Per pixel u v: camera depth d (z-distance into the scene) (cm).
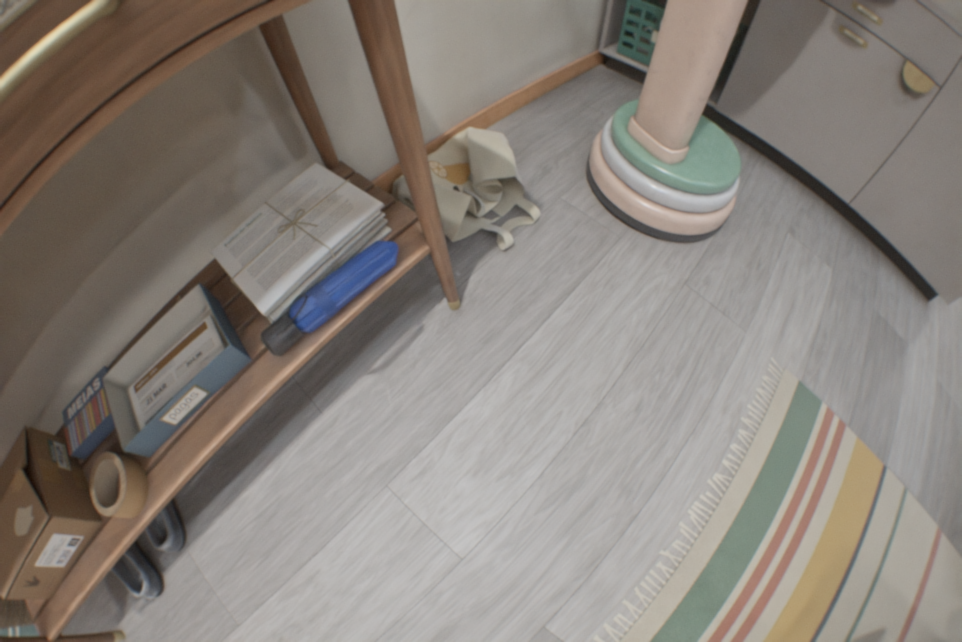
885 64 50.8
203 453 45.0
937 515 49.7
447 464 66.1
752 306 79.5
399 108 35.9
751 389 70.5
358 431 68.8
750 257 86.0
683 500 61.5
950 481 52.8
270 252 52.6
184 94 41.9
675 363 73.7
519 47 93.0
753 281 82.7
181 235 56.8
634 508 61.5
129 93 14.6
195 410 47.4
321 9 49.2
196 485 62.5
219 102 47.7
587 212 91.8
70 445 40.3
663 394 70.9
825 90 70.5
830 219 93.9
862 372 70.4
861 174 77.0
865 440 62.6
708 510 59.9
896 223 75.0
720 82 110.0
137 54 13.3
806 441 64.0
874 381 69.1
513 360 74.8
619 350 75.3
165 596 50.8
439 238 57.8
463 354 75.5
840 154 79.2
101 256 44.7
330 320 54.3
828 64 64.6
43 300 37.7
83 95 12.0
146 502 40.9
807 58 68.3
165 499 41.6
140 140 40.5
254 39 44.7
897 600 42.4
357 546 59.2
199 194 55.3
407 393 72.1
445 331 77.8
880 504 54.7
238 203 63.4
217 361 45.8
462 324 78.4
